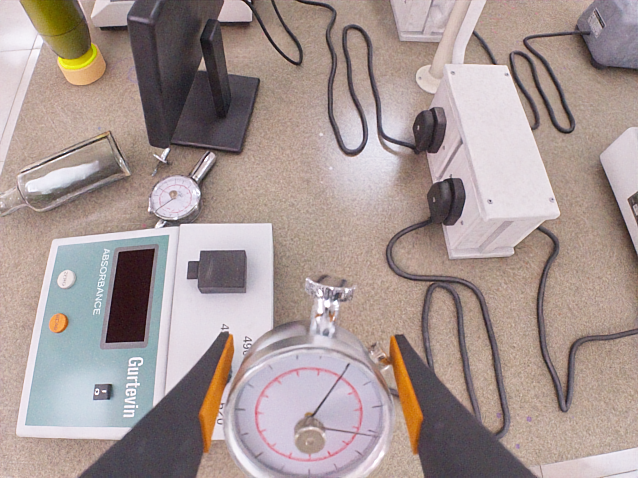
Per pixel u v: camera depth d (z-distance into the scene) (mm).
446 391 113
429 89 611
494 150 436
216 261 386
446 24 536
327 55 629
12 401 403
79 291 406
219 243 417
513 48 669
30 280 457
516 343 466
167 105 395
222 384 125
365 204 527
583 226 537
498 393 442
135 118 558
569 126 608
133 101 570
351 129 574
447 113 486
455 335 466
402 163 556
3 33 1755
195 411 103
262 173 535
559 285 499
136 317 387
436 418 102
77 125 548
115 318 389
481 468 86
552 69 657
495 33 681
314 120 576
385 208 526
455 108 463
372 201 529
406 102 601
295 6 672
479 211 419
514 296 490
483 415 432
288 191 527
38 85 573
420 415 104
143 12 296
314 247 498
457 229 475
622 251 526
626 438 429
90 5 648
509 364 456
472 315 477
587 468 1185
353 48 640
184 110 554
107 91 575
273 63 615
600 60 650
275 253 492
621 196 532
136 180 519
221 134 541
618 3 602
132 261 412
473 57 652
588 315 486
